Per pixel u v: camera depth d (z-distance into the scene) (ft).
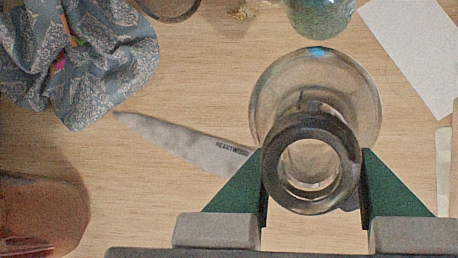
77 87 2.038
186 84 1.974
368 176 0.492
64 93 2.019
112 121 2.003
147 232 1.893
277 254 0.384
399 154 1.777
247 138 1.889
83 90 1.990
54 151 2.026
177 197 1.897
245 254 0.388
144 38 1.974
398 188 0.471
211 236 0.430
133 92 1.954
